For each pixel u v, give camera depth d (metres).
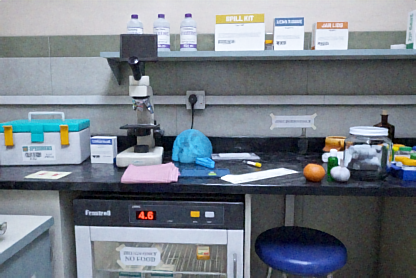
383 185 1.040
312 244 1.206
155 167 1.197
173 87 1.629
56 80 1.664
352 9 1.534
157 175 1.077
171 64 1.616
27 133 1.309
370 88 1.568
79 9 1.617
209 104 1.628
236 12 1.570
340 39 1.424
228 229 1.091
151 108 1.351
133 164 1.259
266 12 1.561
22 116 1.699
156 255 1.122
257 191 1.052
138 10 1.599
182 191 1.068
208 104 1.629
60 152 1.331
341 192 1.035
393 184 1.051
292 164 1.339
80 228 1.120
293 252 1.150
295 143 1.606
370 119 1.586
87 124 1.472
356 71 1.563
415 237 1.338
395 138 1.572
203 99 1.594
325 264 1.093
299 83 1.587
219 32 1.429
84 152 1.412
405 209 1.416
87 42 1.629
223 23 1.422
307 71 1.577
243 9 1.566
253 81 1.600
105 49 1.627
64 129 1.310
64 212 1.170
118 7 1.603
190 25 1.592
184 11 1.585
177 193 1.169
